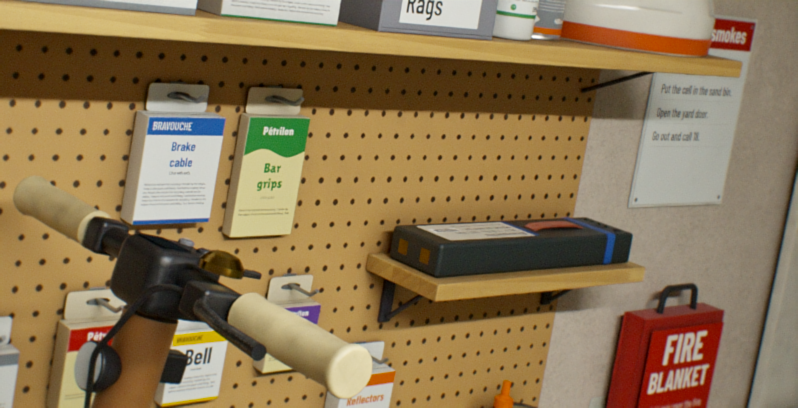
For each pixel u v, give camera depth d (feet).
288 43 3.823
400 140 5.096
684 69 5.034
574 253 5.363
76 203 3.633
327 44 3.914
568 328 6.048
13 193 4.109
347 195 4.983
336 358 2.752
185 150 4.372
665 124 6.162
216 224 4.626
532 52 4.481
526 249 5.171
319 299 5.004
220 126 4.437
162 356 3.286
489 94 5.353
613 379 6.230
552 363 6.028
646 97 6.054
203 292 2.996
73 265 4.298
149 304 3.200
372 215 5.086
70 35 4.118
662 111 6.127
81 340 4.270
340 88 4.852
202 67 4.452
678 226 6.423
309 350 2.817
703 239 6.579
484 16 4.334
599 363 6.252
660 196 6.255
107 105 4.253
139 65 4.297
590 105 5.765
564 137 5.700
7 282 4.160
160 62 4.344
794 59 6.755
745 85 6.530
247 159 4.575
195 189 4.436
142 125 4.280
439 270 4.888
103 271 4.375
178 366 3.371
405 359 5.367
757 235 6.881
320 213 4.918
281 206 4.720
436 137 5.215
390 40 4.067
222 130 4.446
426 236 4.955
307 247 4.912
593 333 6.174
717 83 6.353
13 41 4.003
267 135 4.604
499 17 4.510
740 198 6.710
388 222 5.147
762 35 6.532
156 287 3.107
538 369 5.920
